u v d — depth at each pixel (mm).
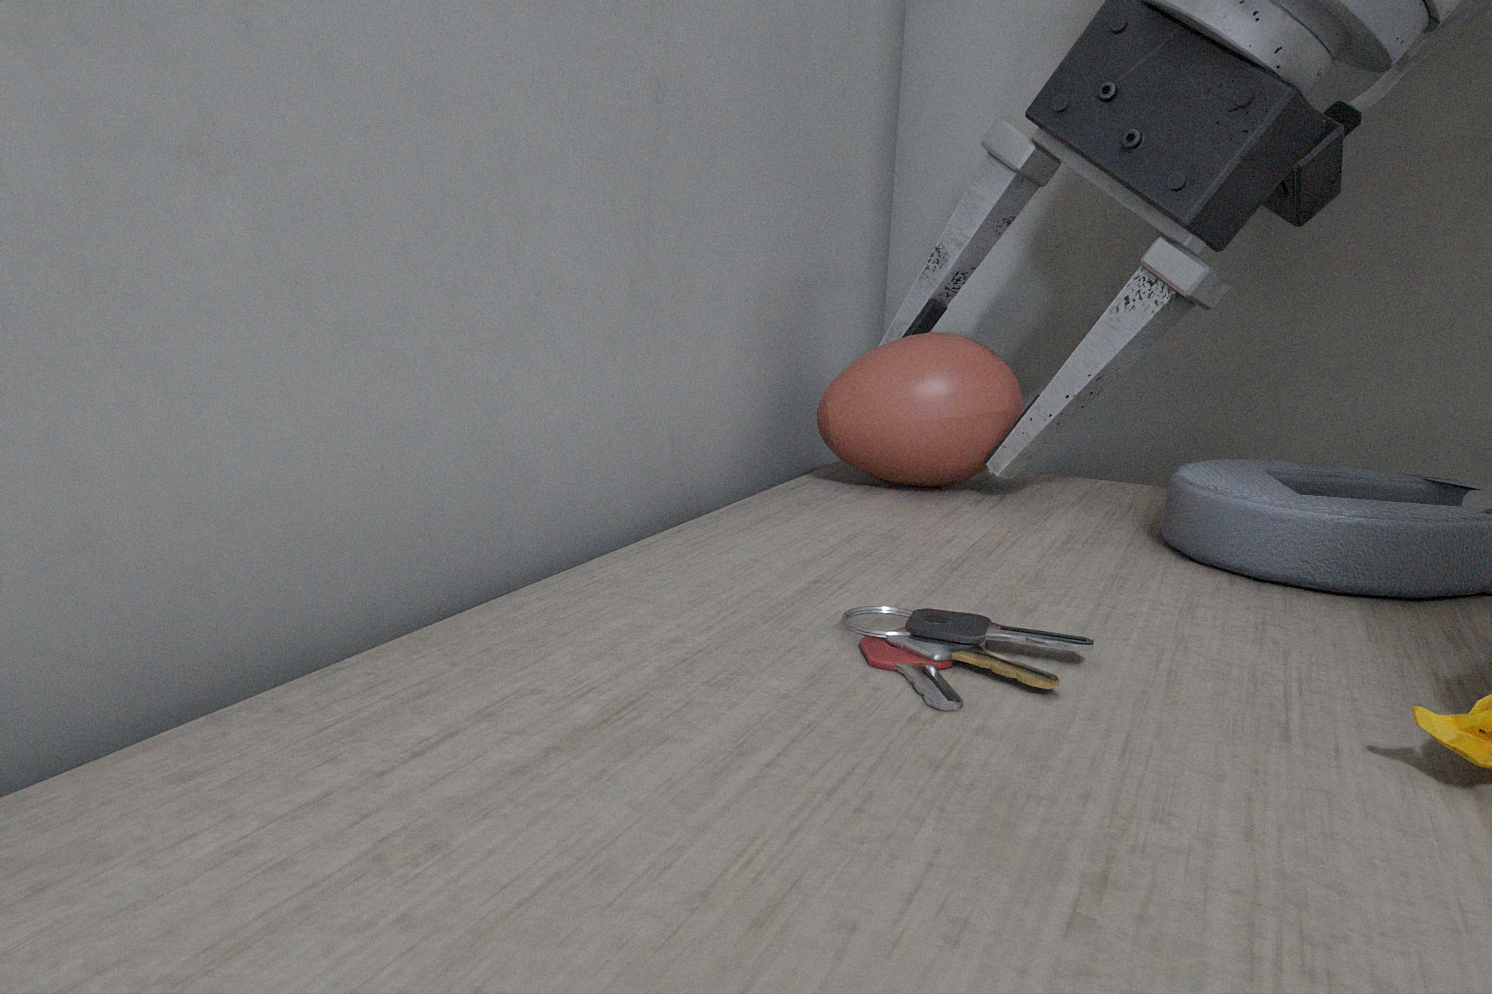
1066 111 402
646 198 343
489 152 273
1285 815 181
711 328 394
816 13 443
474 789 178
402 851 159
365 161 237
